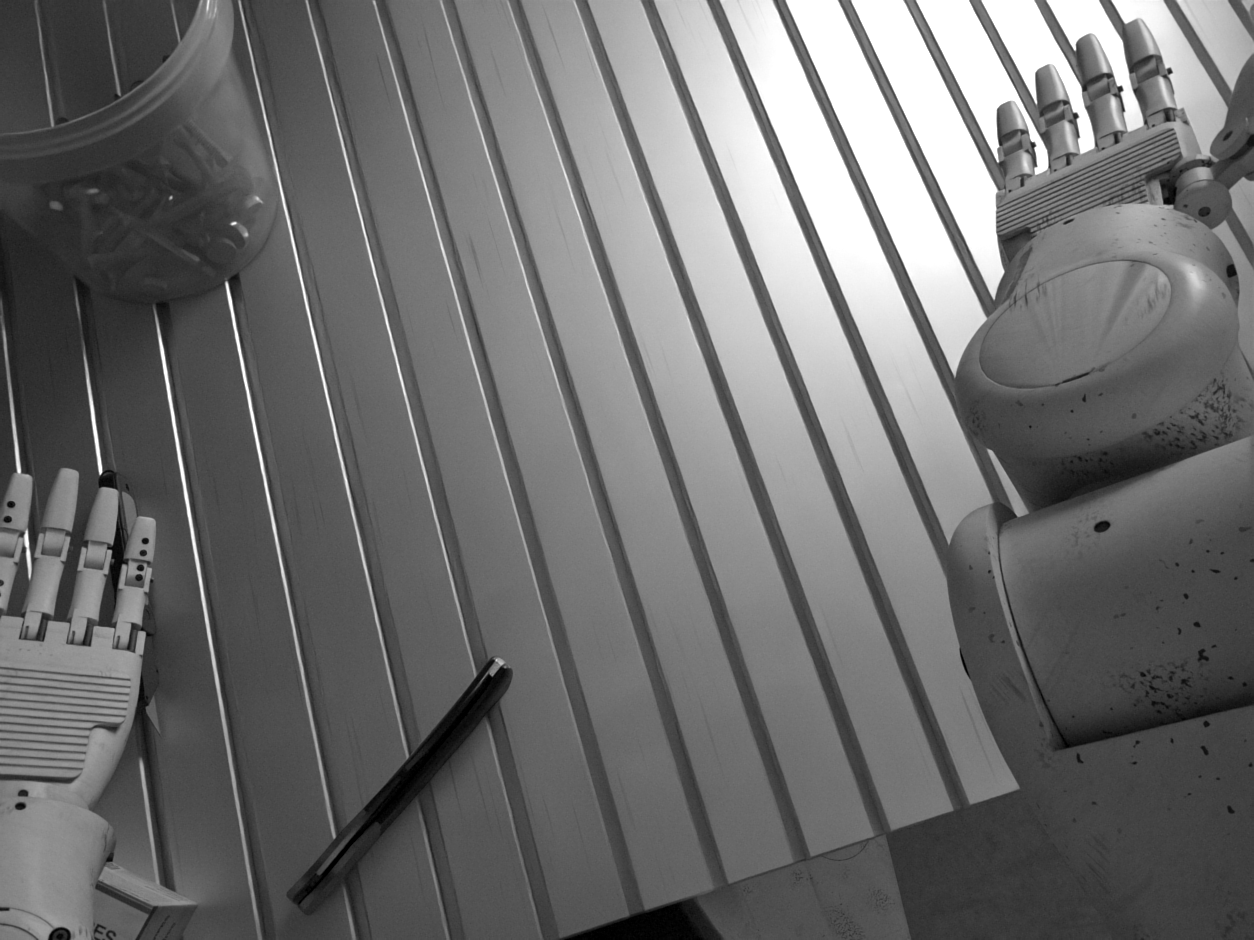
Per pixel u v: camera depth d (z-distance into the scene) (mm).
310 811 641
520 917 623
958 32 861
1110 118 457
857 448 732
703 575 710
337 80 846
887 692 673
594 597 691
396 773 628
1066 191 419
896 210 800
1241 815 226
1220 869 228
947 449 733
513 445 727
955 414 743
